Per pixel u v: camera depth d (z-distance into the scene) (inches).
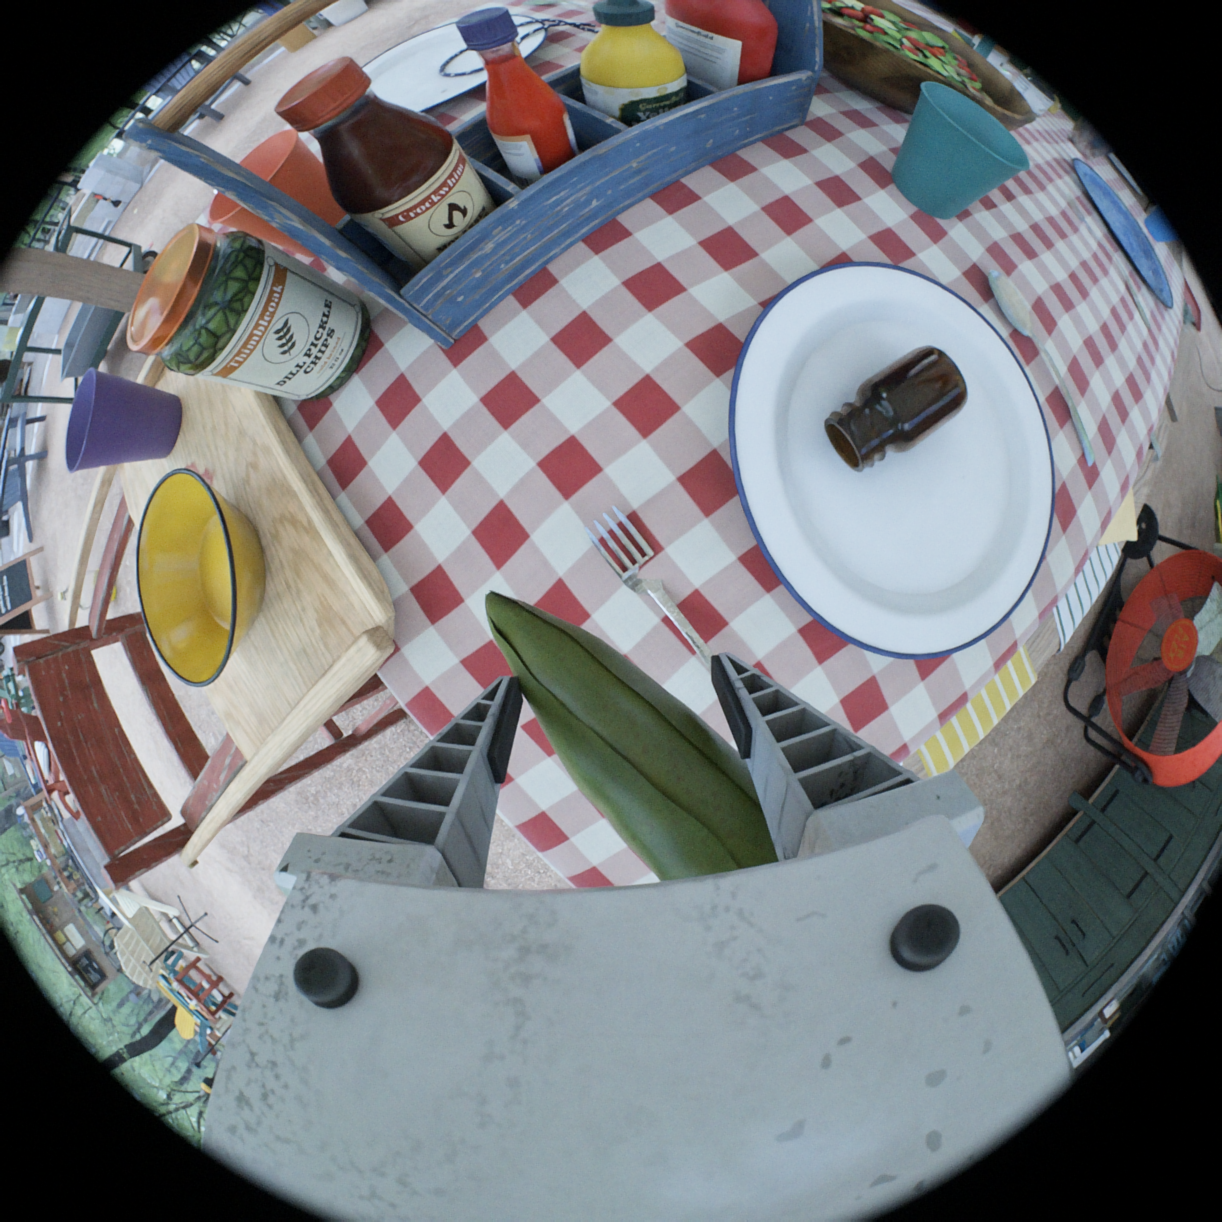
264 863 55.59
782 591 10.73
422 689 12.15
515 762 12.22
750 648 11.02
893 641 9.75
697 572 10.92
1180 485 25.80
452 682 12.08
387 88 9.00
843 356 9.47
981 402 8.98
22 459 45.04
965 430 9.22
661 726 3.95
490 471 11.18
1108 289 6.42
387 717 42.64
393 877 2.02
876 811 2.04
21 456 44.23
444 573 11.71
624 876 12.33
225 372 7.35
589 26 7.51
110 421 7.77
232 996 78.33
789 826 2.57
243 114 34.81
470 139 7.47
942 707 10.36
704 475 10.57
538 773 12.21
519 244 8.66
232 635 9.26
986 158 4.03
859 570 10.23
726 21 3.66
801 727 3.46
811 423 9.88
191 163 2.09
